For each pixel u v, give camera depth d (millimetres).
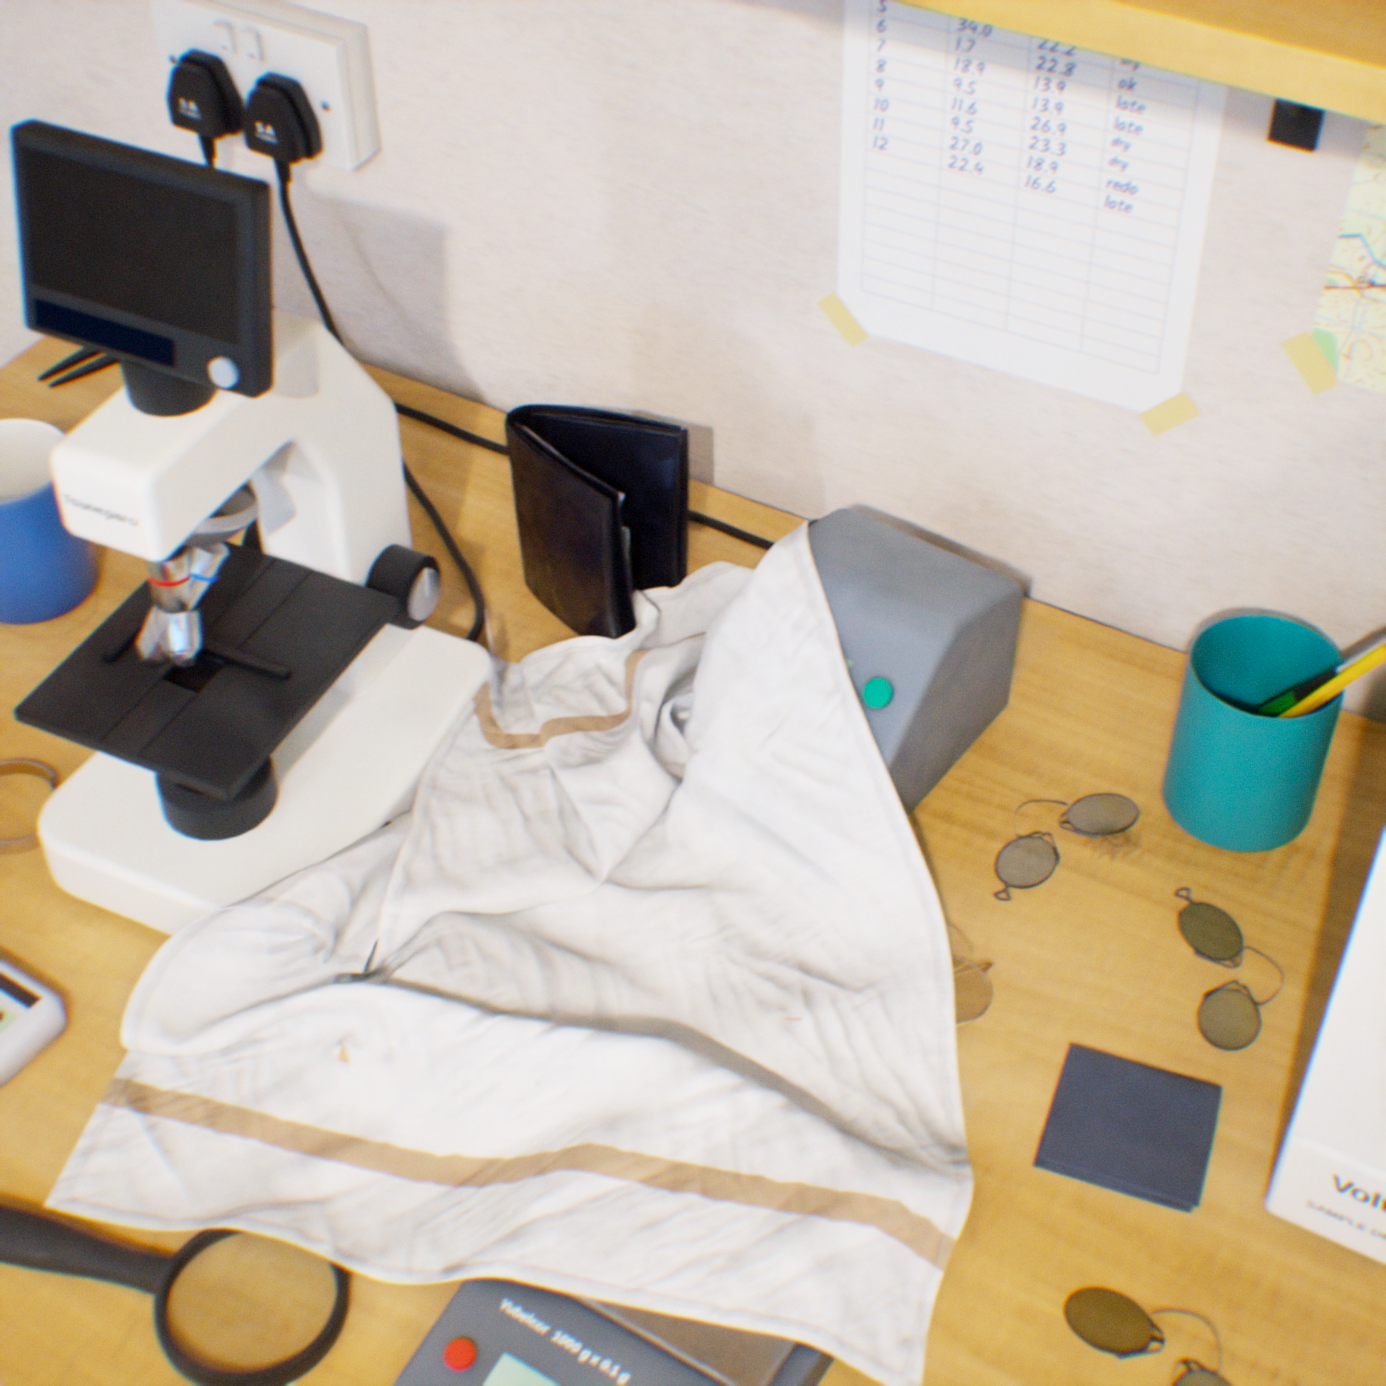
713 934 1113
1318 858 1158
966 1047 1068
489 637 1222
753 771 1126
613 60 1252
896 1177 970
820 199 1237
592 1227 950
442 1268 956
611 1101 1002
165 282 919
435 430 1433
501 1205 977
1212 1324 958
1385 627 1218
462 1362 917
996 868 1151
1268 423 1176
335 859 1073
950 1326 957
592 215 1332
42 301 954
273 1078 1052
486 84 1311
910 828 1174
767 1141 983
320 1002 1036
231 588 1111
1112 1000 1089
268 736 1033
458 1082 1019
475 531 1357
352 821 1116
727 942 1113
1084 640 1284
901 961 1093
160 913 1097
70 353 1497
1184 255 1139
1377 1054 889
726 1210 957
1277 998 1090
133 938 1118
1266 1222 996
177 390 956
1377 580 1202
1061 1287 971
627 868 1151
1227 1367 943
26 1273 976
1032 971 1102
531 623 1295
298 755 1151
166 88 1405
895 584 1140
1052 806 1186
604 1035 1011
